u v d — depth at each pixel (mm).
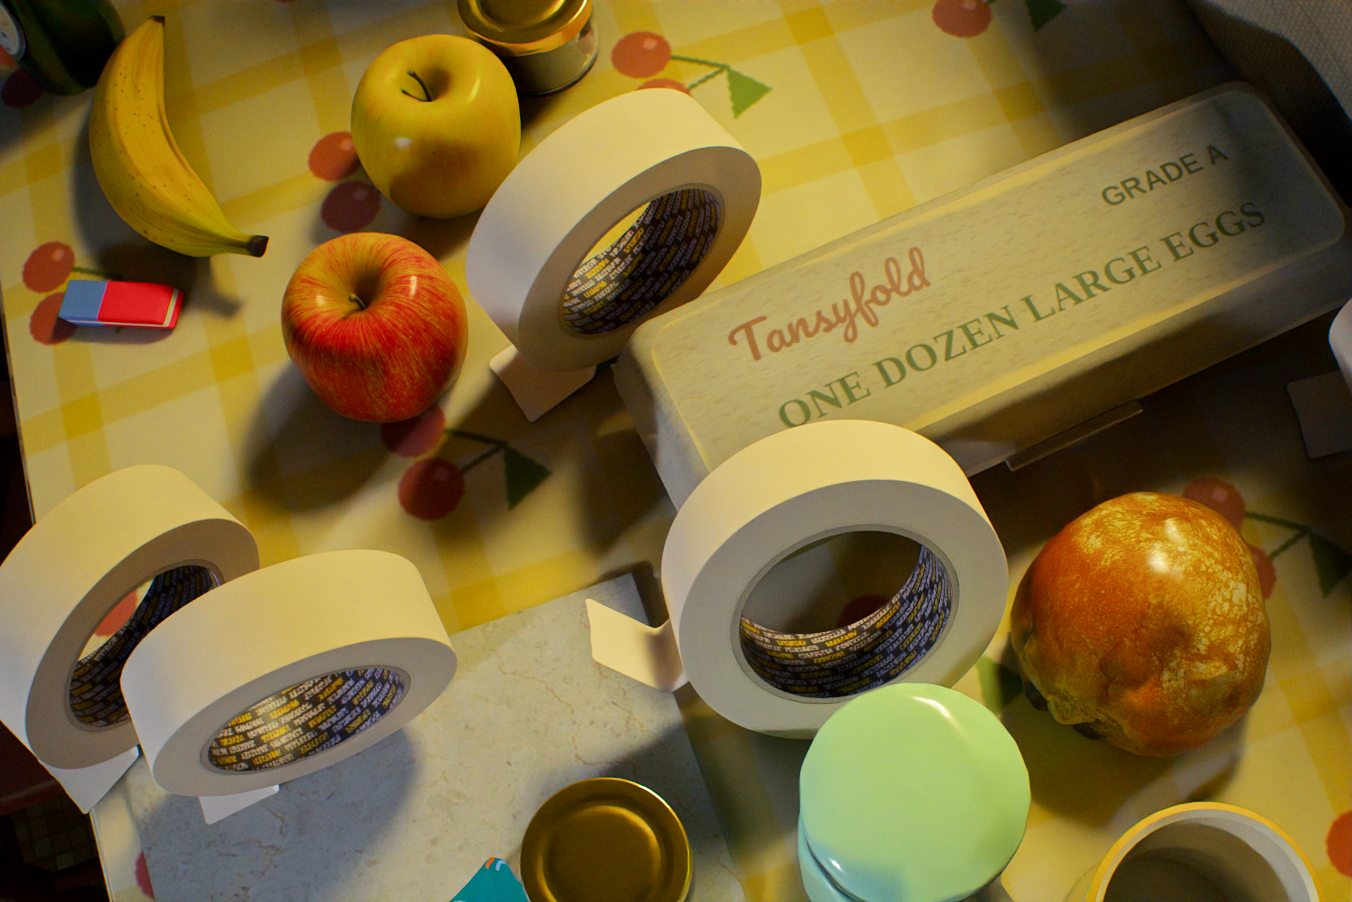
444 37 647
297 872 597
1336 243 586
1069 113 690
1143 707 559
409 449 655
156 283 688
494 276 578
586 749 607
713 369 581
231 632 503
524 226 560
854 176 685
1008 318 582
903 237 595
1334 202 592
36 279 694
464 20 666
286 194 699
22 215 707
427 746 610
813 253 596
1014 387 573
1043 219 595
